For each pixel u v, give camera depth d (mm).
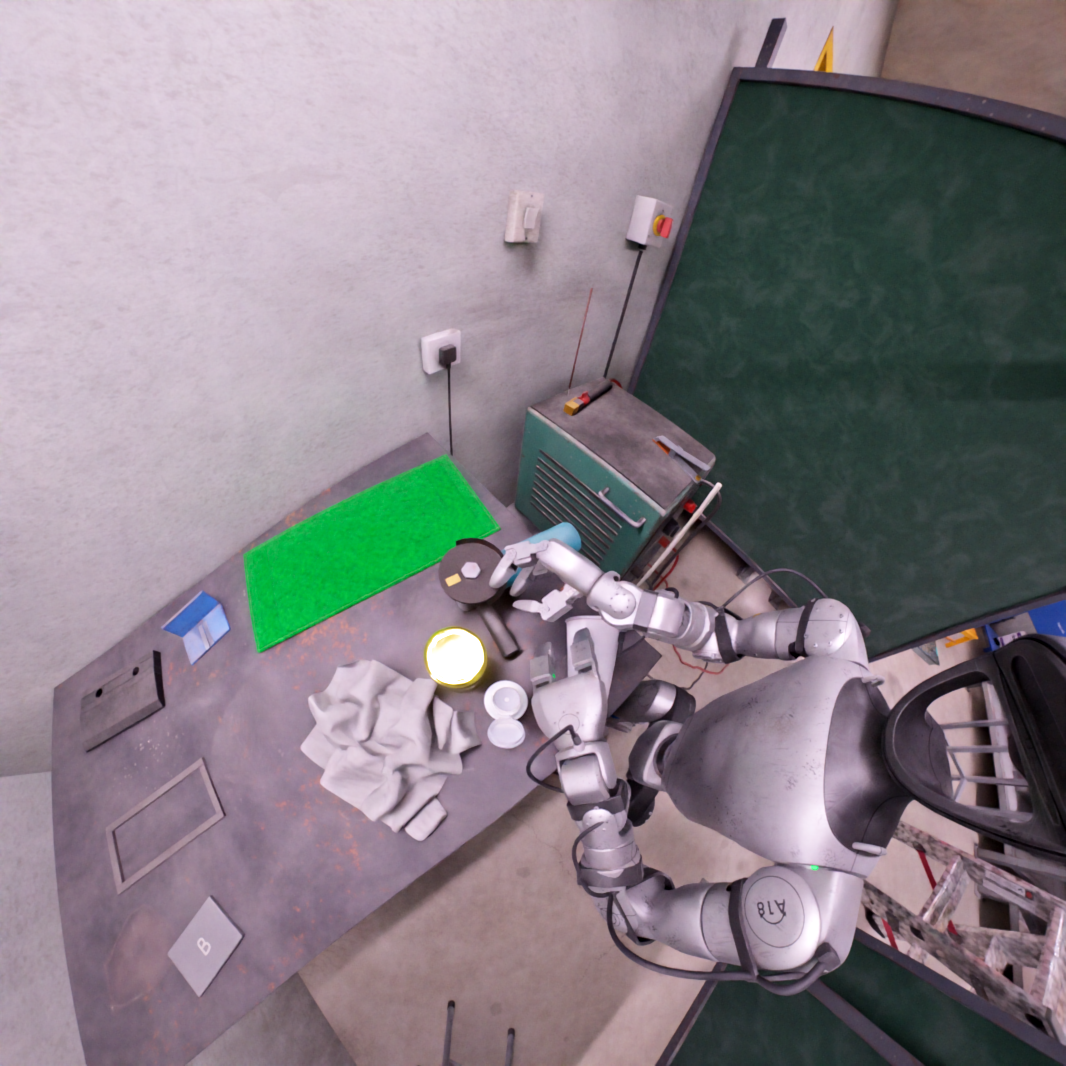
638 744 506
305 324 377
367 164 250
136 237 139
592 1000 464
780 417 963
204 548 447
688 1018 349
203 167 142
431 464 693
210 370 297
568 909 667
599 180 490
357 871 256
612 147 425
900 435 621
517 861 772
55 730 204
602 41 234
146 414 249
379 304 454
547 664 392
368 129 214
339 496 619
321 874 240
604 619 379
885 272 438
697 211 697
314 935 189
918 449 589
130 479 268
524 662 495
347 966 442
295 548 530
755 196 549
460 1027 386
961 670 95
